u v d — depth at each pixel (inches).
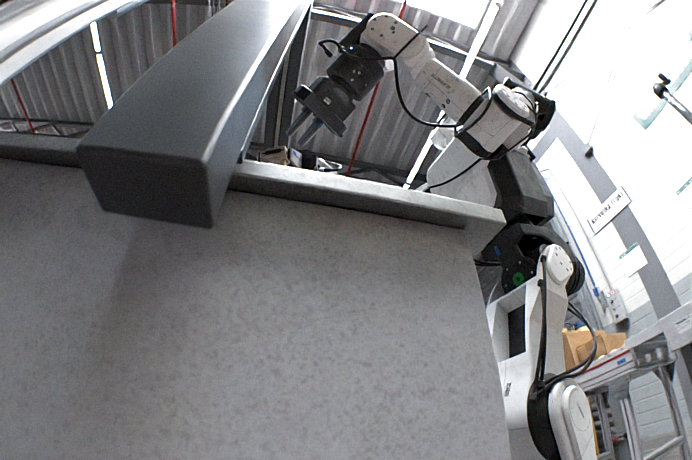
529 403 14.22
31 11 5.20
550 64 117.78
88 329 6.42
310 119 198.03
